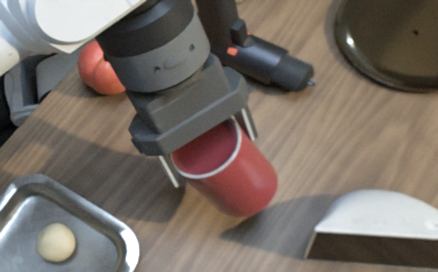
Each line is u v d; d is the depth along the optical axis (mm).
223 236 656
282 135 698
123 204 701
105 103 774
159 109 485
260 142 700
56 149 757
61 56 1397
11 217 723
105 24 400
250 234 651
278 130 702
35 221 714
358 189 648
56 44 410
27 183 717
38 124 781
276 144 694
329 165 668
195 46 449
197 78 476
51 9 386
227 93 499
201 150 553
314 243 583
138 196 701
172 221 677
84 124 766
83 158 742
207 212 673
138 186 707
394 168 650
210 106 499
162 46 433
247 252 642
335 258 605
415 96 684
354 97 701
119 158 731
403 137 665
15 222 719
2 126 1495
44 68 1421
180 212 680
